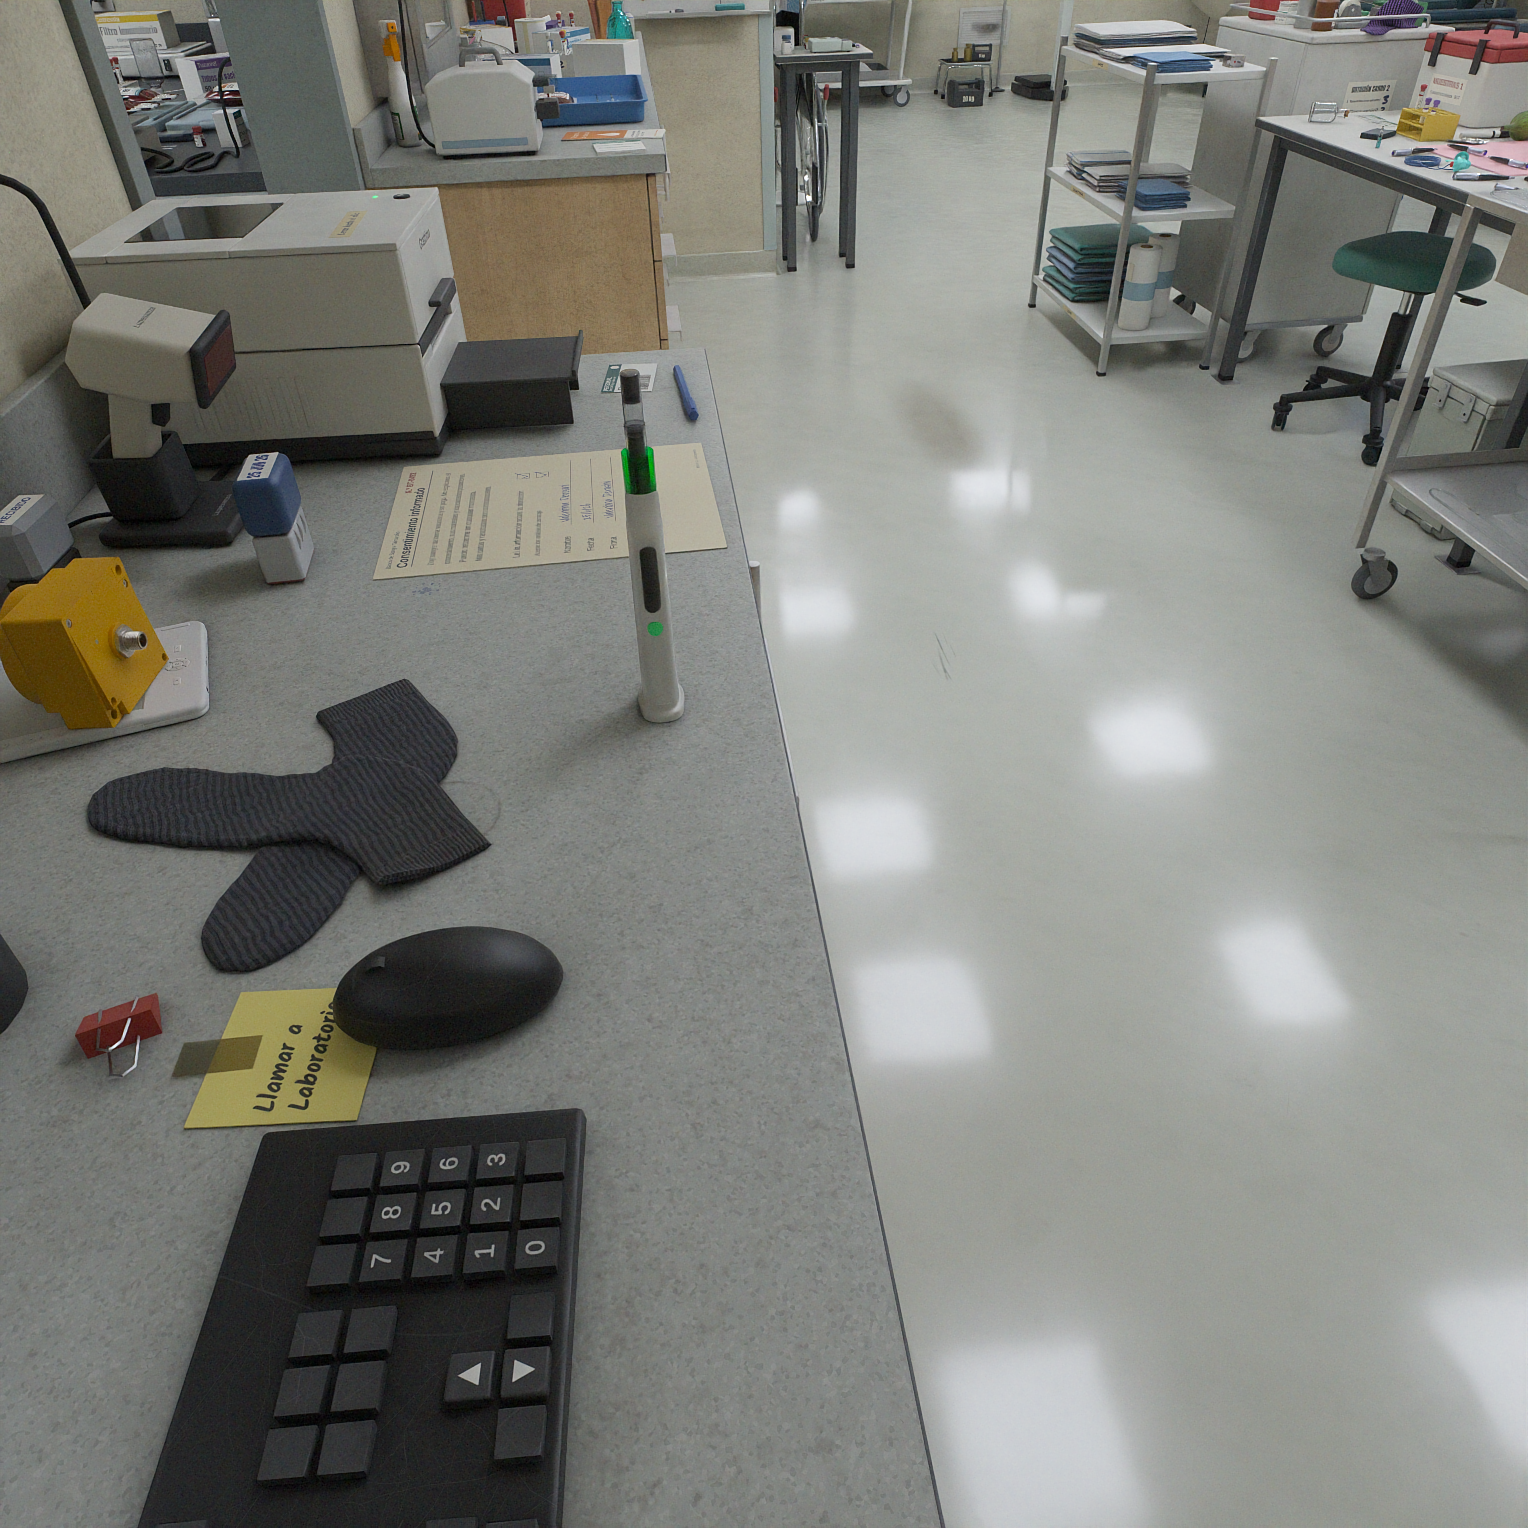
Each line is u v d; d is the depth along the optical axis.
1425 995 1.631
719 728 0.695
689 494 0.961
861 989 1.668
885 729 2.177
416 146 2.342
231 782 0.658
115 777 0.672
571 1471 0.370
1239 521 2.832
